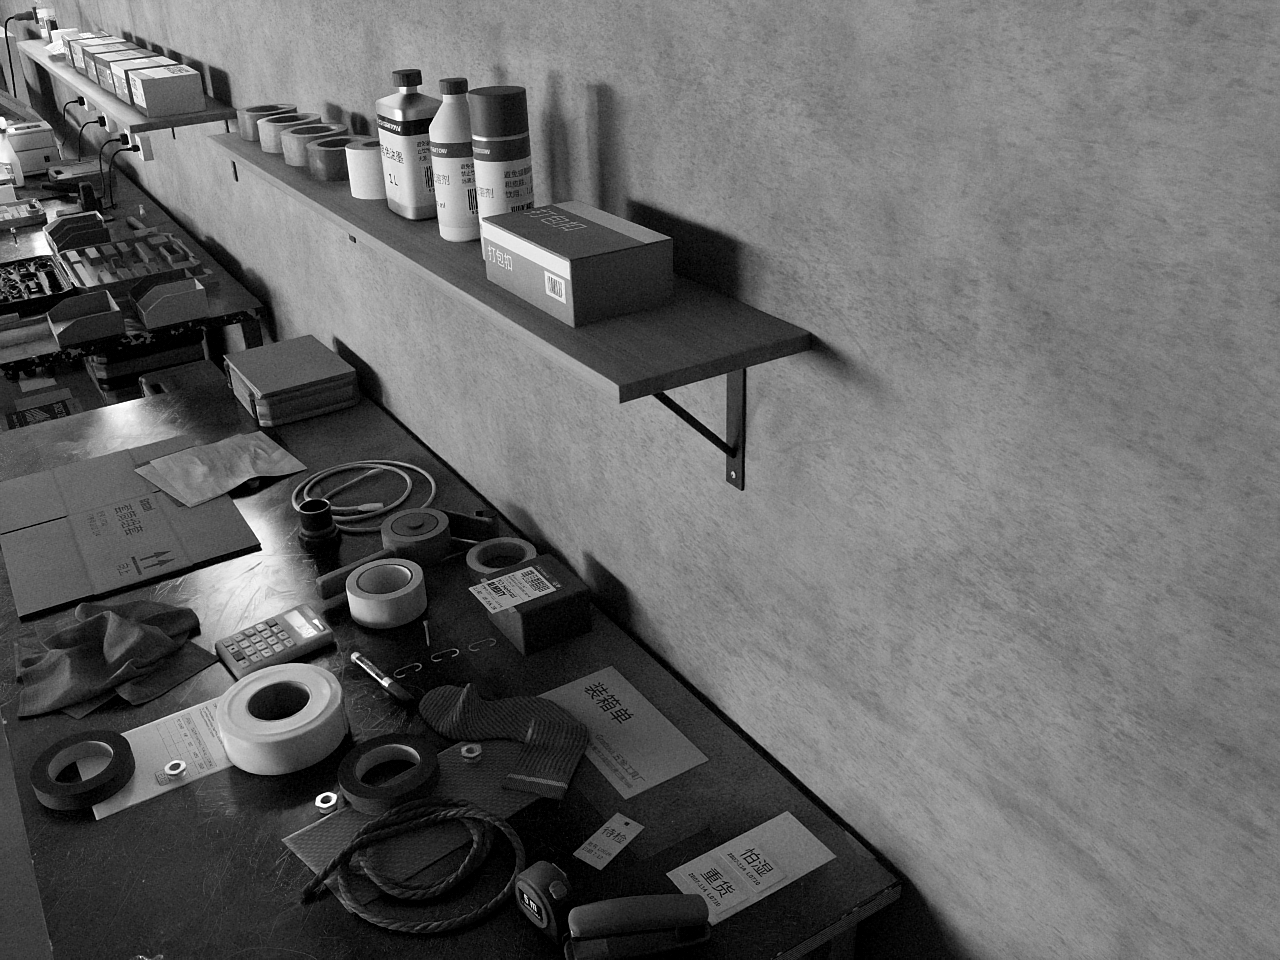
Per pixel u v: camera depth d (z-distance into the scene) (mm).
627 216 1336
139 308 2864
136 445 2238
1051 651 950
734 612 1381
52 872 1252
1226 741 822
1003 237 872
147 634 1582
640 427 1453
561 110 1399
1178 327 764
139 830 1309
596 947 1139
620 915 1113
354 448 2195
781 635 1305
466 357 1899
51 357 2724
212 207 3303
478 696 1486
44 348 2748
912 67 901
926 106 900
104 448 2230
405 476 2070
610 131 1316
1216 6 677
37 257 3265
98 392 3717
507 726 1449
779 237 1106
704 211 1201
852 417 1089
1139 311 787
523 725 1452
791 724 1340
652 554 1523
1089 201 796
